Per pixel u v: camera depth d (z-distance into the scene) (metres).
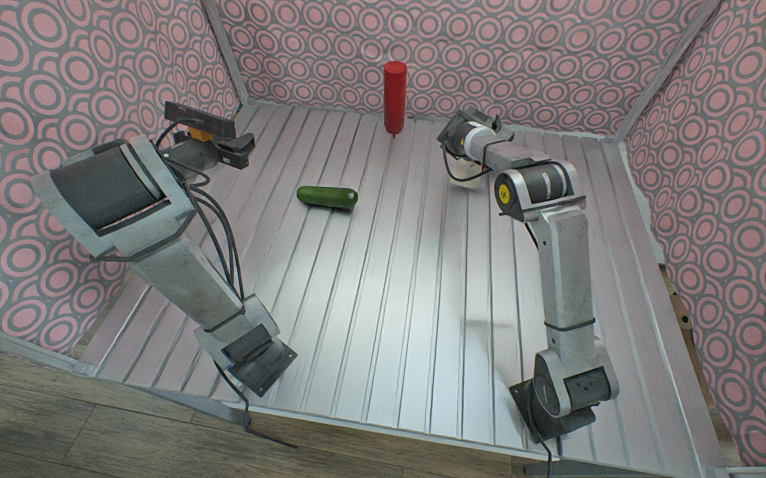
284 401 0.587
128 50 0.659
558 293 0.441
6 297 0.515
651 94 0.849
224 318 0.442
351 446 1.274
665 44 0.783
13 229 0.506
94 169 0.294
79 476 1.210
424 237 0.784
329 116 1.028
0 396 1.351
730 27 0.662
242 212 0.832
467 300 0.697
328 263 0.741
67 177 0.287
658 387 0.608
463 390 0.602
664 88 0.836
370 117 1.028
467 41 0.843
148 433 1.288
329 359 0.627
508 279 0.726
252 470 1.228
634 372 0.622
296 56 0.933
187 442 1.273
